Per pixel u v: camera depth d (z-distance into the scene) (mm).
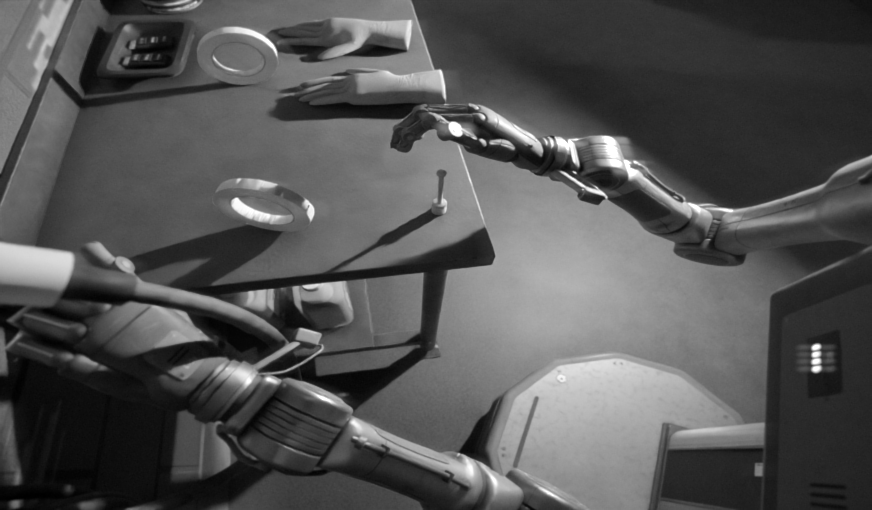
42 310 407
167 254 647
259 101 828
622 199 695
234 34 755
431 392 1367
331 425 416
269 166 741
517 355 1432
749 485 751
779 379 462
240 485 1226
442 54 2288
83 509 462
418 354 1426
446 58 2270
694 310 1525
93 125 789
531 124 2013
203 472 1091
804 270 1615
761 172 1871
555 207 1758
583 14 2502
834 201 525
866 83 2198
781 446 421
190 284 621
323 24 918
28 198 655
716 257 788
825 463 368
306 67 884
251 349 1233
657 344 1457
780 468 411
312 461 405
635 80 2191
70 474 671
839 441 364
